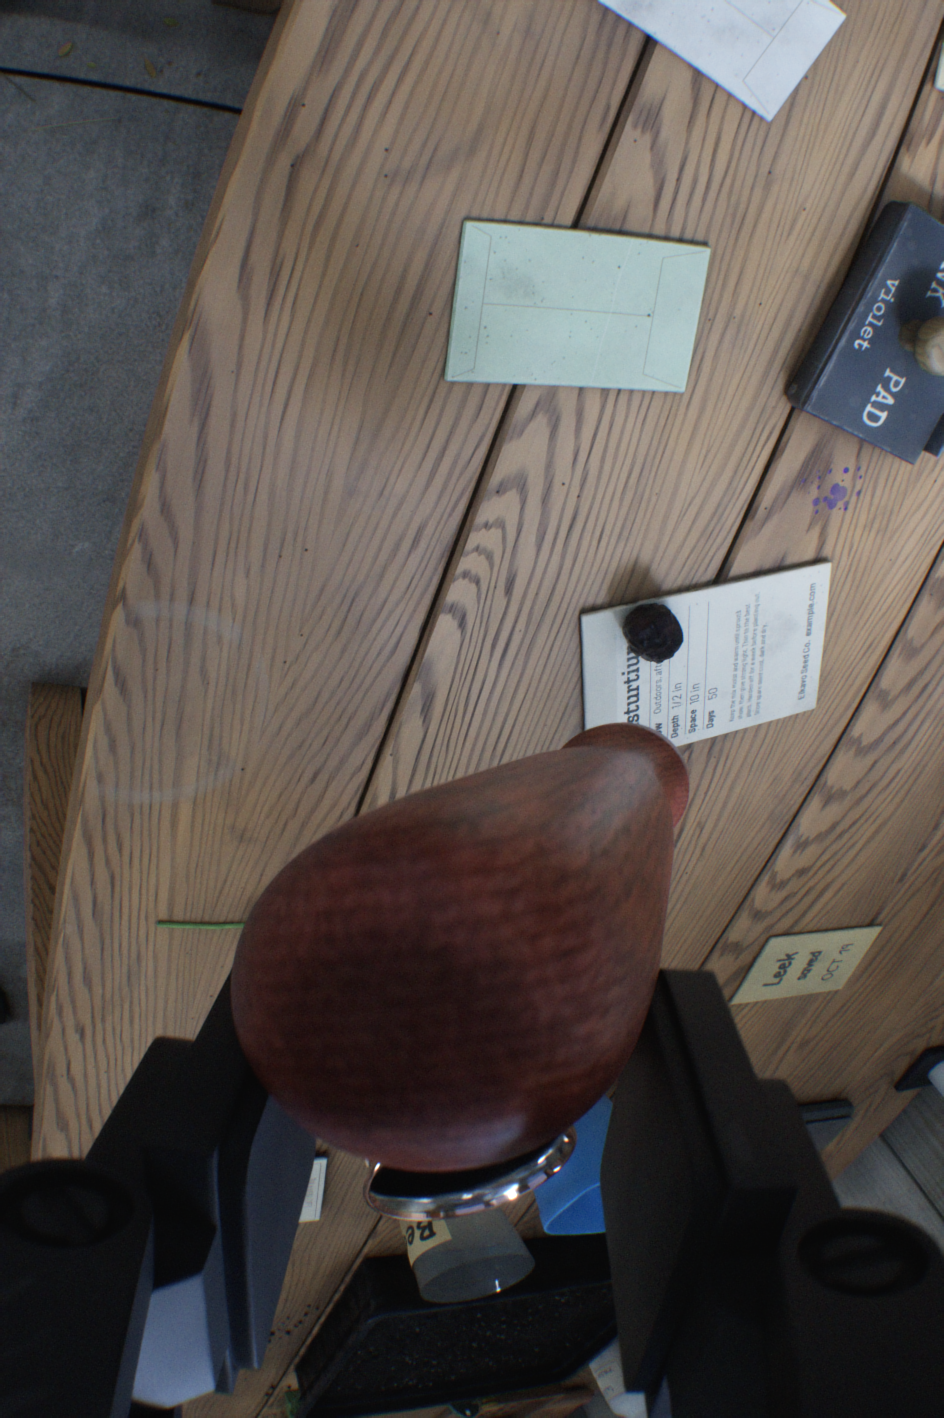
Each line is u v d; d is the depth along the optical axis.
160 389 0.339
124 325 1.016
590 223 0.332
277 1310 0.698
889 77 0.325
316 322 0.325
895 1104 0.798
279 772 0.418
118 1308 0.053
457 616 0.404
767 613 0.444
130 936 0.443
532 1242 0.723
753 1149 0.071
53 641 1.187
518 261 0.330
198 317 0.313
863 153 0.341
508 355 0.349
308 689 0.401
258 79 0.290
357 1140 0.073
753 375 0.382
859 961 0.628
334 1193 0.610
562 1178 0.514
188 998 0.474
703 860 0.526
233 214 0.298
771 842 0.535
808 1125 0.711
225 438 0.338
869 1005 0.674
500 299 0.336
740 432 0.395
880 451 0.419
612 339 0.356
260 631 0.382
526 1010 0.070
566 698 0.441
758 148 0.330
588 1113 0.545
